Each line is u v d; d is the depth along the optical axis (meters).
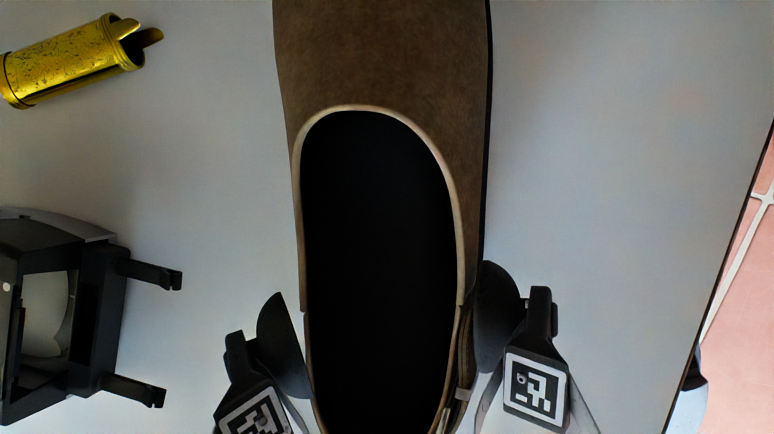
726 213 0.205
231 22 0.242
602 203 0.214
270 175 0.244
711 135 0.204
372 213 0.223
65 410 0.279
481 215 0.217
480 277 0.173
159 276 0.240
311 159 0.214
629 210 0.213
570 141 0.215
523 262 0.223
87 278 0.241
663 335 0.214
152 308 0.263
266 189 0.245
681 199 0.208
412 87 0.158
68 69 0.243
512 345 0.151
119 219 0.263
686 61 0.204
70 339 0.262
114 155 0.260
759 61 0.199
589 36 0.211
